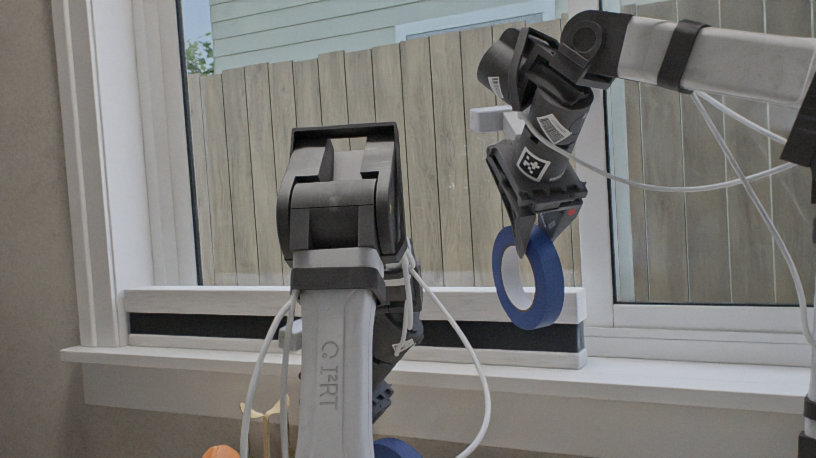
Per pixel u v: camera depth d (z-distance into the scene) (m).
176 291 1.346
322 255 0.591
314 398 0.555
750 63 0.656
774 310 0.987
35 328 1.514
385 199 0.597
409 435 1.122
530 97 0.803
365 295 0.582
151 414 1.384
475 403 1.069
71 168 1.411
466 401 1.076
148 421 1.389
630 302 1.078
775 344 0.984
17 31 1.475
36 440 1.536
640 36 0.700
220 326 1.313
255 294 1.266
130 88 1.445
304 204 0.605
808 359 0.968
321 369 0.561
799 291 0.659
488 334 1.087
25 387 1.540
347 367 0.561
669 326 1.048
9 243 1.531
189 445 1.347
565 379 0.981
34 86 1.464
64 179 1.445
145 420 1.392
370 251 0.590
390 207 0.602
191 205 1.474
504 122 0.883
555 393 0.984
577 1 1.074
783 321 0.983
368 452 0.558
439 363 1.113
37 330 1.511
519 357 1.061
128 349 1.379
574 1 1.076
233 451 1.114
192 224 1.475
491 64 0.797
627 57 0.708
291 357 1.220
